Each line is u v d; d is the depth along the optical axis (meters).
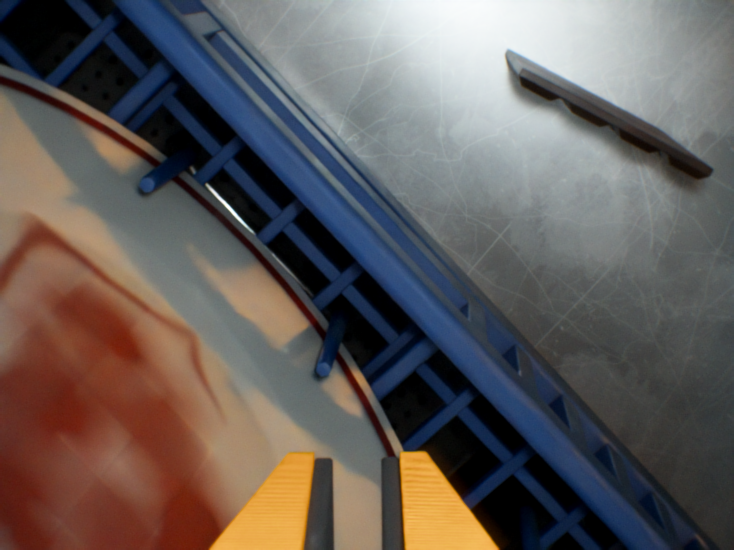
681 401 0.589
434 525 0.129
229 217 0.565
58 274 0.487
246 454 0.503
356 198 0.533
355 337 0.846
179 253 0.538
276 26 0.566
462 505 0.135
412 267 0.488
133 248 0.524
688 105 0.563
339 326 0.551
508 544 0.692
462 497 0.593
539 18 0.559
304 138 0.529
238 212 0.694
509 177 0.573
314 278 0.840
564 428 0.500
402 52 0.565
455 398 0.582
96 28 0.558
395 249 0.487
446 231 0.579
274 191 0.831
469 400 0.581
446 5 0.560
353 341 0.847
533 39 0.561
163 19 0.469
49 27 0.805
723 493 0.596
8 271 0.467
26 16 0.743
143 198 0.538
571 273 0.580
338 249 0.836
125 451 0.456
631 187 0.571
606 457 0.553
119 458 0.452
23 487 0.411
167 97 0.562
